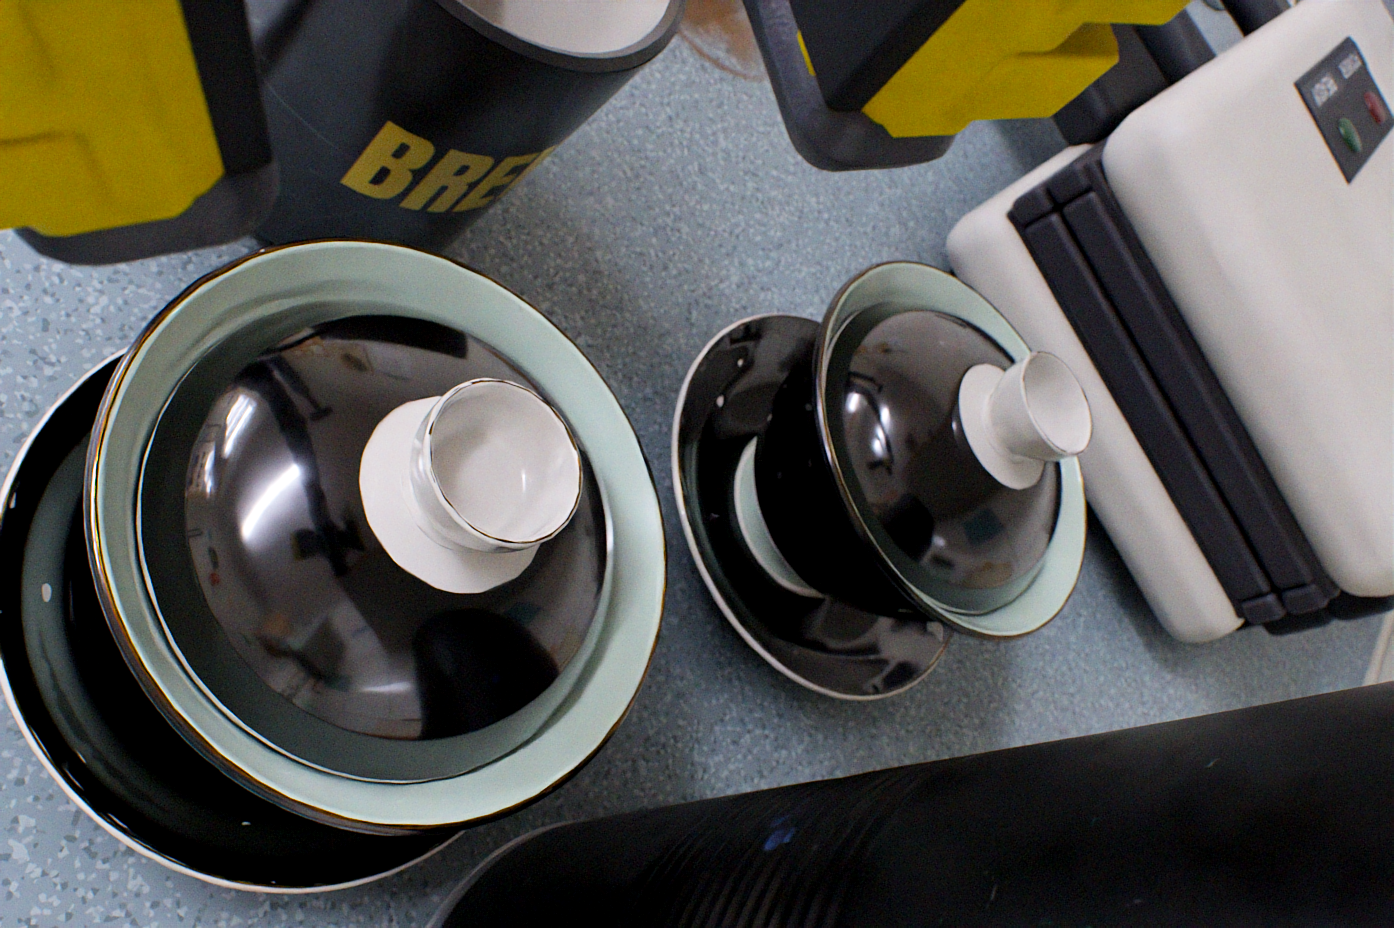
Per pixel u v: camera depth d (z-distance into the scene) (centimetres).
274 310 19.6
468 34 20.1
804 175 40.6
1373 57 49.8
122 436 16.9
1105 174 37.5
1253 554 40.1
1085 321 39.7
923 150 8.3
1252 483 38.8
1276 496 38.6
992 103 7.8
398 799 18.0
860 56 7.3
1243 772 12.4
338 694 17.0
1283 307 35.7
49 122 5.1
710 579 29.0
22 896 20.1
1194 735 13.9
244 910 22.3
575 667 20.0
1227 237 35.6
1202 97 36.2
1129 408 40.2
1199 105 35.7
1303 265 36.4
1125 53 47.5
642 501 22.4
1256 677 49.5
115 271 24.5
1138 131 35.9
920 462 26.8
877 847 15.7
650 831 21.4
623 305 33.3
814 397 26.5
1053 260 39.5
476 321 21.8
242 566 16.6
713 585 29.0
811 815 17.9
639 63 22.4
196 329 18.2
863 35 7.2
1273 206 36.4
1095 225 38.1
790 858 17.0
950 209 45.8
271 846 21.3
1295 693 51.2
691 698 30.5
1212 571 41.3
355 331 18.7
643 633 21.5
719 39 39.9
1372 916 10.0
